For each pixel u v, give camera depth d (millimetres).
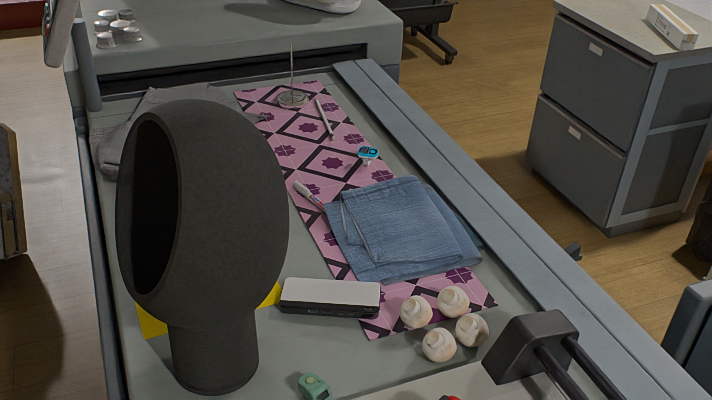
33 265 2615
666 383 869
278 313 981
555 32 2851
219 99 1525
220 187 650
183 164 641
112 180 1248
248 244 683
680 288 2628
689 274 2699
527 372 864
